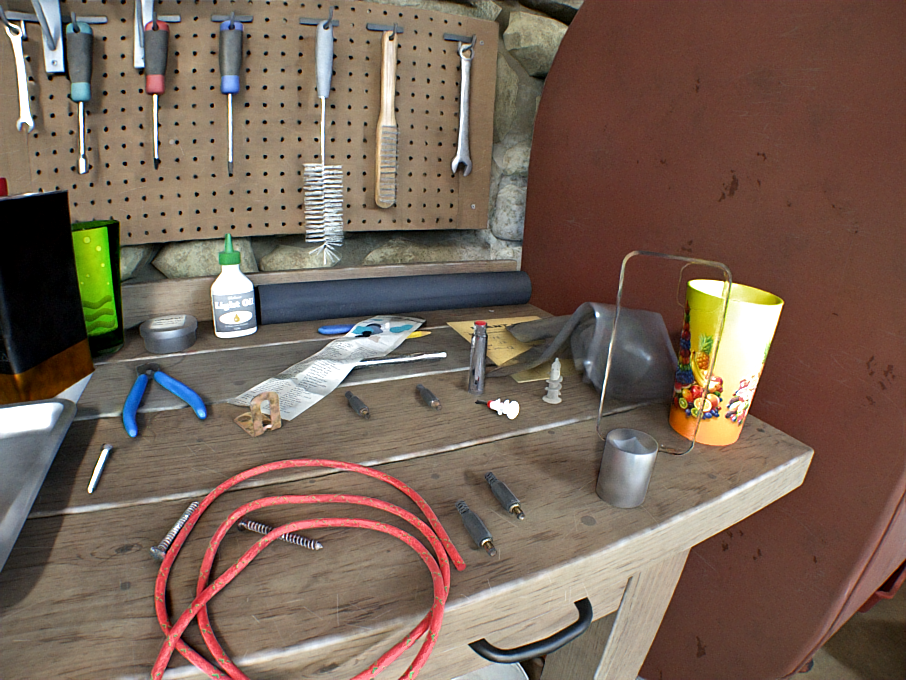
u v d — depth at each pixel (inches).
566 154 28.79
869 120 13.06
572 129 27.92
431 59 28.35
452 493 12.54
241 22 23.13
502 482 12.47
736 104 17.88
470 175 32.19
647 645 19.65
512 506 11.71
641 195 23.83
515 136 36.74
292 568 9.70
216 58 23.33
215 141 24.96
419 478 13.10
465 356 21.73
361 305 25.83
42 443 12.55
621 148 24.57
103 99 21.45
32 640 6.87
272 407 14.55
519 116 36.28
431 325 25.66
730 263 19.62
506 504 11.79
